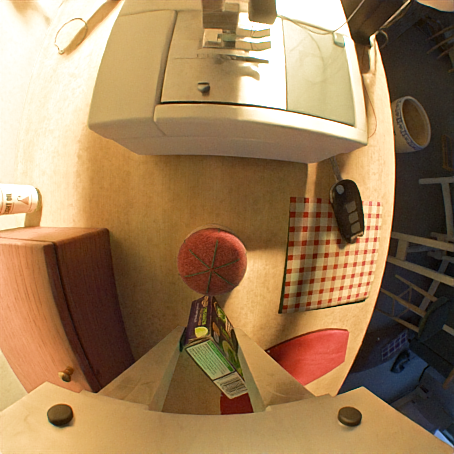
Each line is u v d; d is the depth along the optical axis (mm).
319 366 211
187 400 210
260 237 183
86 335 114
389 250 1043
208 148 134
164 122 85
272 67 83
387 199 191
